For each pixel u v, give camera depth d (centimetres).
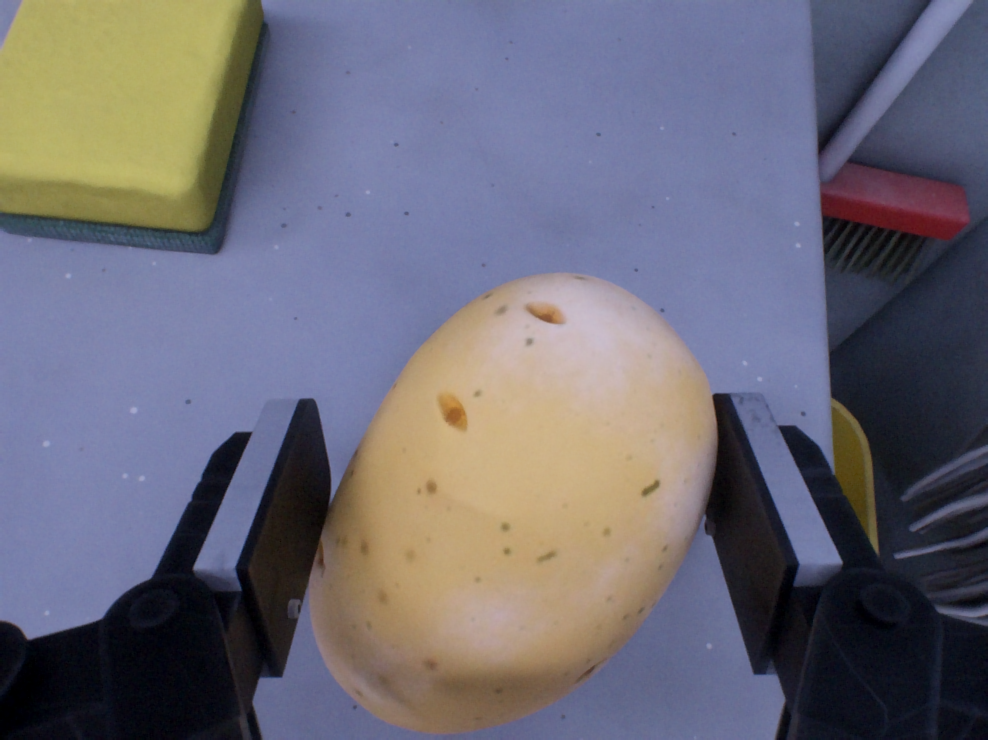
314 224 22.7
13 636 8.1
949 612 55.5
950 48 57.4
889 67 56.0
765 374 22.4
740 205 25.0
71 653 8.5
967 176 68.6
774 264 24.1
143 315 20.7
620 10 28.4
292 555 10.7
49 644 8.6
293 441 10.9
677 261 23.7
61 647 8.6
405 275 22.3
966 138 64.8
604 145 25.4
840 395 94.1
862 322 91.7
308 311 21.4
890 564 77.5
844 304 88.9
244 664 9.2
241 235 22.2
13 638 8.1
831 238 74.0
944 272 77.6
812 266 24.3
